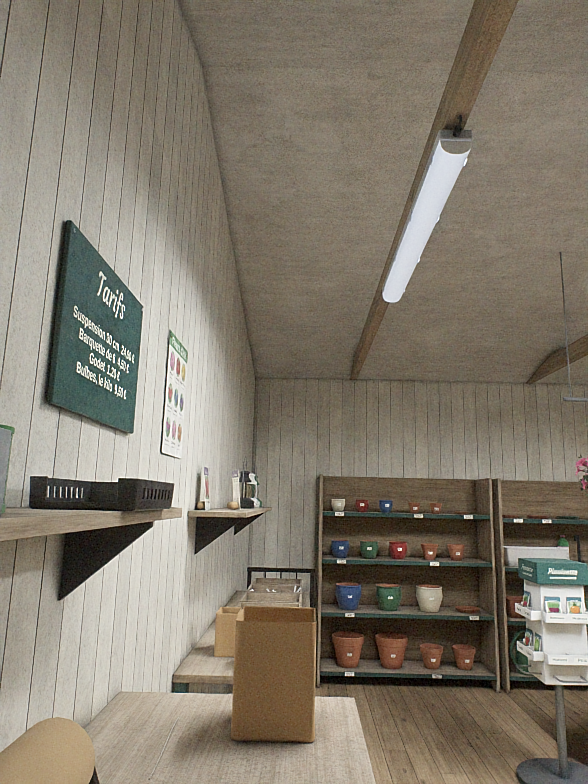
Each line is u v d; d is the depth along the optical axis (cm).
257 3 199.1
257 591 344.1
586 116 260.5
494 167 288.9
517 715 385.4
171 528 204.4
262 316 423.2
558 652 293.3
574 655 287.9
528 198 307.9
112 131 135.7
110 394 133.5
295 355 477.8
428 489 497.3
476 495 493.7
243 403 427.1
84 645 125.0
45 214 102.4
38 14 98.2
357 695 417.9
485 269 365.4
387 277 269.2
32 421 99.1
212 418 288.2
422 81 246.5
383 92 251.8
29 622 99.6
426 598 452.2
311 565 486.3
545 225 326.8
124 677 153.7
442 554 486.6
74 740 81.9
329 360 484.6
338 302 403.8
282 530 492.1
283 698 121.7
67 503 86.7
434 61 234.6
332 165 290.2
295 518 494.0
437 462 502.6
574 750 332.1
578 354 416.2
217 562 315.1
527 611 301.6
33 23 96.5
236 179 300.4
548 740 345.5
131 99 149.3
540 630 297.9
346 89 250.8
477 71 145.5
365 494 496.8
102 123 129.1
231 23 211.2
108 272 130.5
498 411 511.0
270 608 141.9
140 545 166.1
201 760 110.7
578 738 349.5
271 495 497.9
